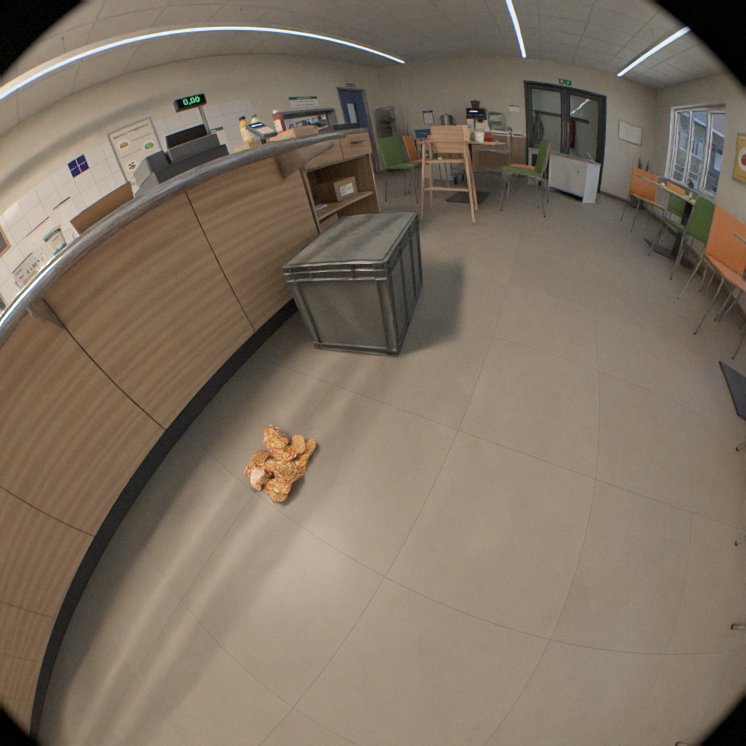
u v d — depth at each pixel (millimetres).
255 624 549
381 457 837
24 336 335
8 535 255
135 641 458
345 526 717
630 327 976
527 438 776
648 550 433
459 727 291
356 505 753
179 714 294
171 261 725
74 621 434
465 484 732
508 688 340
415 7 842
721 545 276
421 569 608
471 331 1121
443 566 602
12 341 298
